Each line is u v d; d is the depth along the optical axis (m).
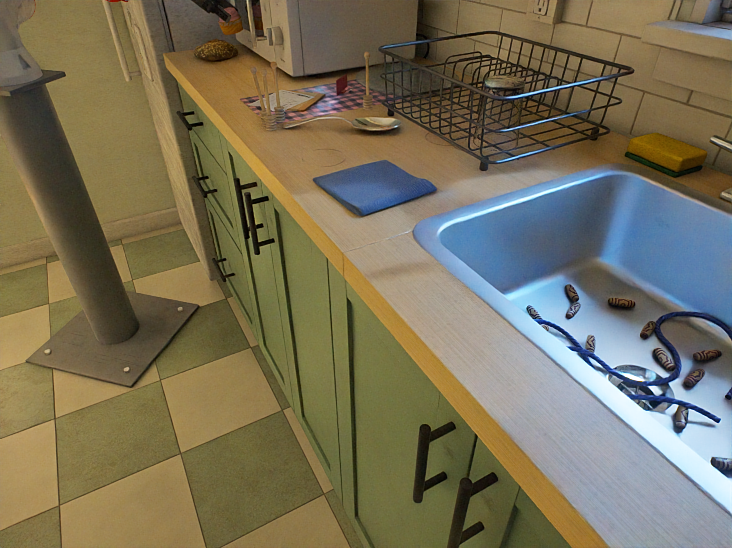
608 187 0.796
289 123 0.971
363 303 0.661
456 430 0.528
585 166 0.804
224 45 1.349
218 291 2.000
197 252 2.080
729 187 0.741
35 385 1.620
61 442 1.449
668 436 0.399
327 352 0.892
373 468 0.879
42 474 1.369
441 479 0.581
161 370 1.666
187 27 1.471
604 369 0.682
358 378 0.802
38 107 1.282
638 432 0.403
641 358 0.698
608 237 0.845
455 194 0.732
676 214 0.741
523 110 1.019
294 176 0.785
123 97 2.023
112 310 1.673
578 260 0.859
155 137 2.163
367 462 0.902
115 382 1.612
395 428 0.717
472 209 0.692
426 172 0.792
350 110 1.028
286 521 1.258
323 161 0.829
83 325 1.826
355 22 1.174
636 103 0.878
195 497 1.311
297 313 1.040
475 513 0.547
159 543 1.219
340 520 1.259
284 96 1.083
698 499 0.360
